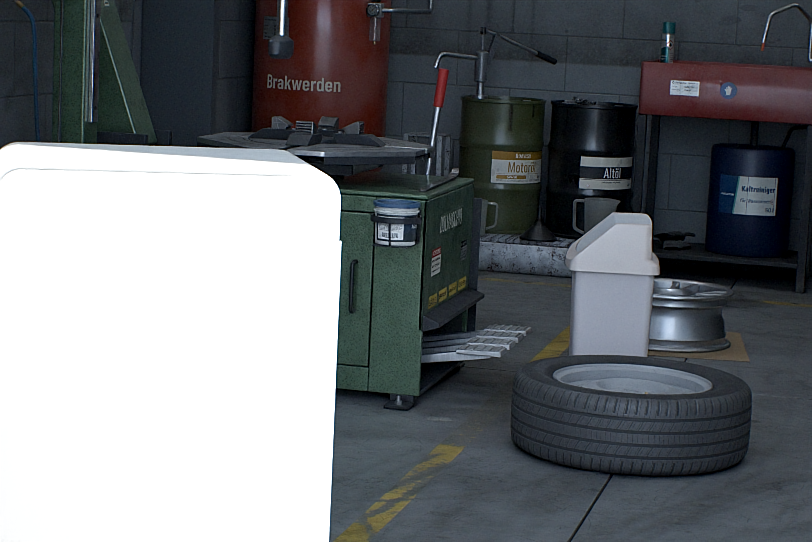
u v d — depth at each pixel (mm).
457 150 8835
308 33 8258
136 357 2896
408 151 5500
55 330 2865
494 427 5207
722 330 6572
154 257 2879
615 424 4700
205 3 8202
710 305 6481
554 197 8354
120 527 2929
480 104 8321
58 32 5384
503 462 4818
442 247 5553
